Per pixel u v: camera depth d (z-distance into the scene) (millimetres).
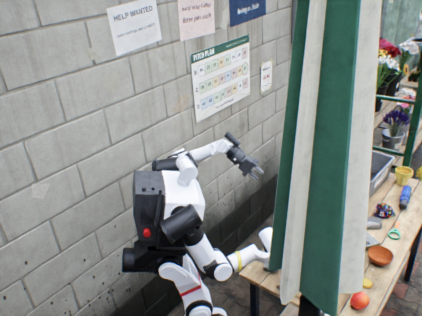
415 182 2518
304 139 960
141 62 1929
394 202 2347
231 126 2706
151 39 1938
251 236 3371
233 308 2716
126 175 2056
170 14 1995
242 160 2064
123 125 1945
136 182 1615
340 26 828
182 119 2282
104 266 2101
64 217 1813
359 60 882
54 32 1543
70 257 1903
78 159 1789
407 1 6232
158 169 1829
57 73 1598
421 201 2337
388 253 1928
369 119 960
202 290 1924
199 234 1493
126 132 1972
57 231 1803
